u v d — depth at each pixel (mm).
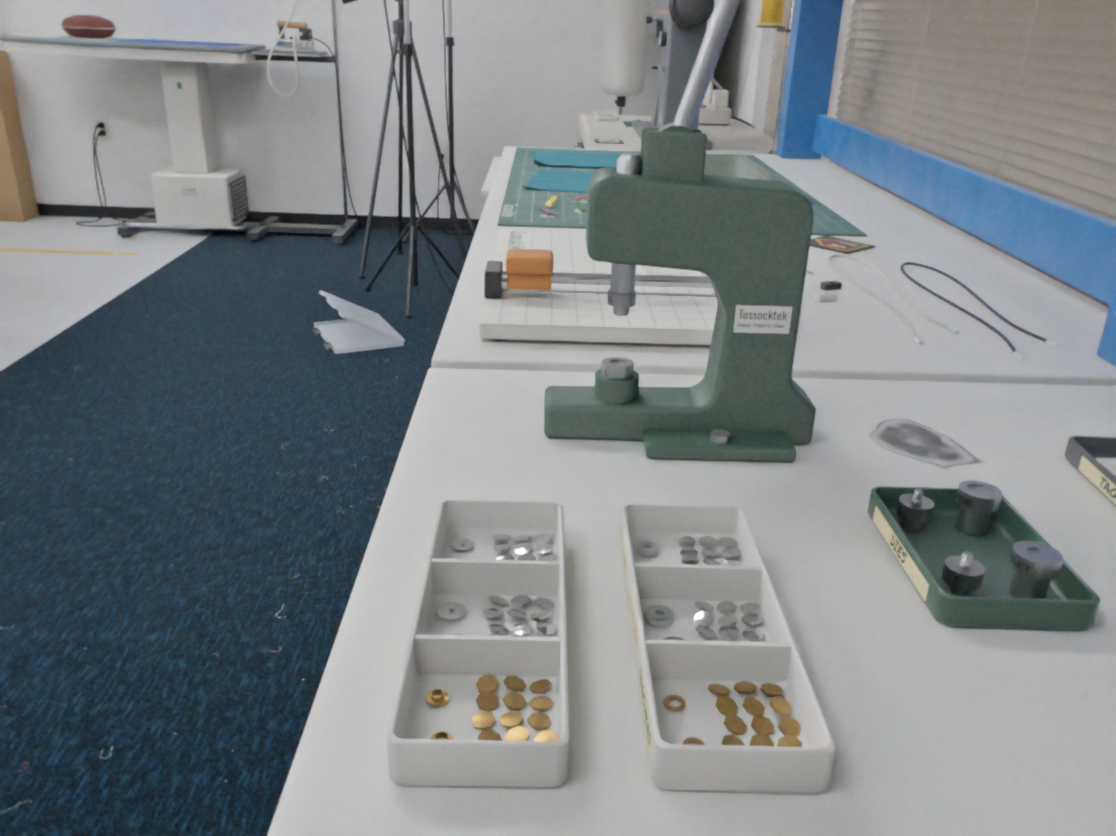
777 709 436
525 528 583
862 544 590
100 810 1375
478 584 517
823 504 637
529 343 927
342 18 4637
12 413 2651
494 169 4019
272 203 4983
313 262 4309
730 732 426
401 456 684
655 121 2786
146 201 4975
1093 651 497
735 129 2963
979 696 461
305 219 5012
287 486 2303
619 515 614
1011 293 1158
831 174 2016
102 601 1844
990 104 1633
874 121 2201
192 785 1421
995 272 1255
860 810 392
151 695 1601
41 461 2386
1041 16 1468
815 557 574
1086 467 683
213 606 1839
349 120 4823
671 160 645
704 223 654
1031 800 401
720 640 489
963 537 596
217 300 3711
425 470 664
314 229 4753
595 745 420
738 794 397
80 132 4838
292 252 4468
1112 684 473
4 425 2576
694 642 452
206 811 1377
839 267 1255
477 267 1195
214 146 4682
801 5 2099
